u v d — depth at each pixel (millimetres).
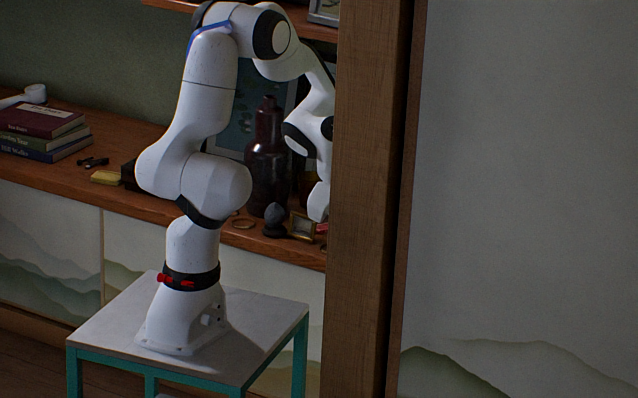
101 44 4139
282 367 3520
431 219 2685
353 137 2668
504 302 2664
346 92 2642
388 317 2828
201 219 2795
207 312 2880
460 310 2720
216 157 2794
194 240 2827
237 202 2773
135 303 3025
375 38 2572
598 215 2505
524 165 2546
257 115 3437
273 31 2795
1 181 3837
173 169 2788
